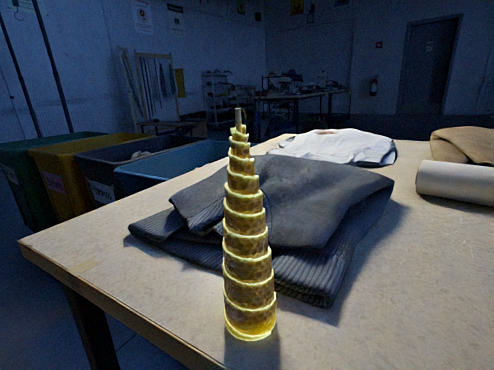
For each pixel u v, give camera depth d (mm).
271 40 8393
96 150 1284
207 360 179
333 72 7725
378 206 354
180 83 5387
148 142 1510
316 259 251
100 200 1204
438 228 316
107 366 417
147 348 1004
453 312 203
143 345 1016
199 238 302
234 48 7295
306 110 8508
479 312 202
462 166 368
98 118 4559
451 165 375
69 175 1256
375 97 7305
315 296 219
